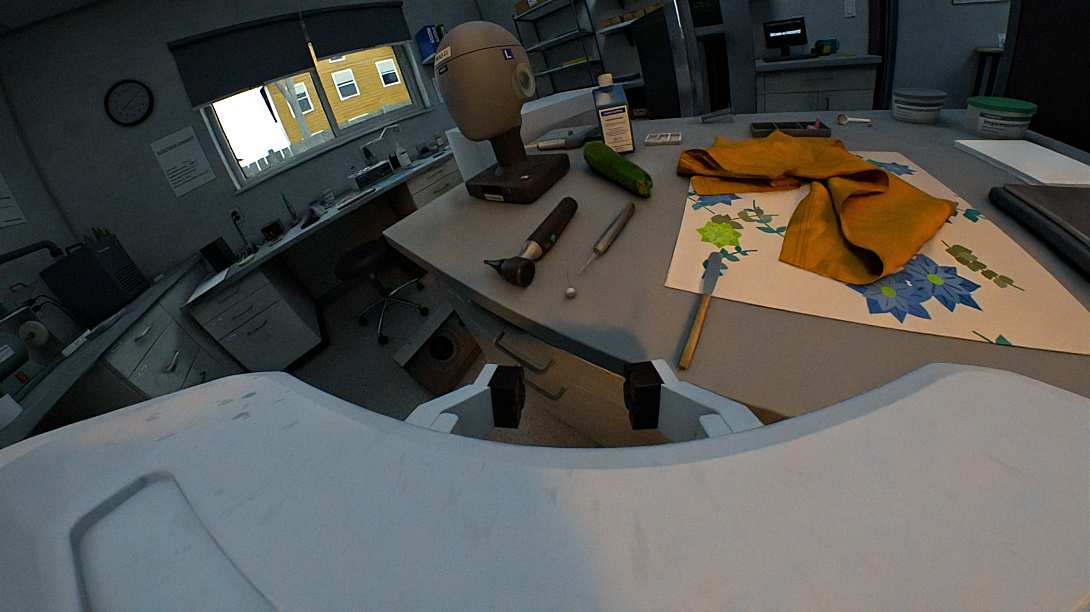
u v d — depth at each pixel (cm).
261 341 93.4
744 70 72.5
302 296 140.7
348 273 113.5
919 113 15.7
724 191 25.6
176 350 52.8
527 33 241.0
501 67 36.7
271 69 130.1
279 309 102.5
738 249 17.8
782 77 88.3
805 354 8.4
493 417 6.5
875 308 7.4
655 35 88.0
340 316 152.0
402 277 181.3
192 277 88.9
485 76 35.6
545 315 20.2
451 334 104.6
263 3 118.2
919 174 11.1
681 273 18.6
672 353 13.1
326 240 167.6
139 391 30.1
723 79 77.9
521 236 33.3
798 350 8.9
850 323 7.9
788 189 20.7
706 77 82.1
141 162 77.6
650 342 14.5
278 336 100.4
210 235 110.1
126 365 30.4
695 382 10.7
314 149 171.0
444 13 231.2
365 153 187.8
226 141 123.3
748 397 8.5
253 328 91.3
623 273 21.5
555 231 29.0
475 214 44.3
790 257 14.1
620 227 26.9
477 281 27.3
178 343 56.4
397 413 80.5
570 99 120.0
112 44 55.3
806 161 21.5
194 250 102.0
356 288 182.3
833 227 13.6
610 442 42.8
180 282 77.2
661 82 97.9
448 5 233.3
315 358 116.7
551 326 18.9
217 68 104.2
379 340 119.1
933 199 8.1
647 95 115.2
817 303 10.2
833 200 15.1
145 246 79.2
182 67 88.1
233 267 95.1
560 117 119.9
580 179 44.2
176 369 48.2
